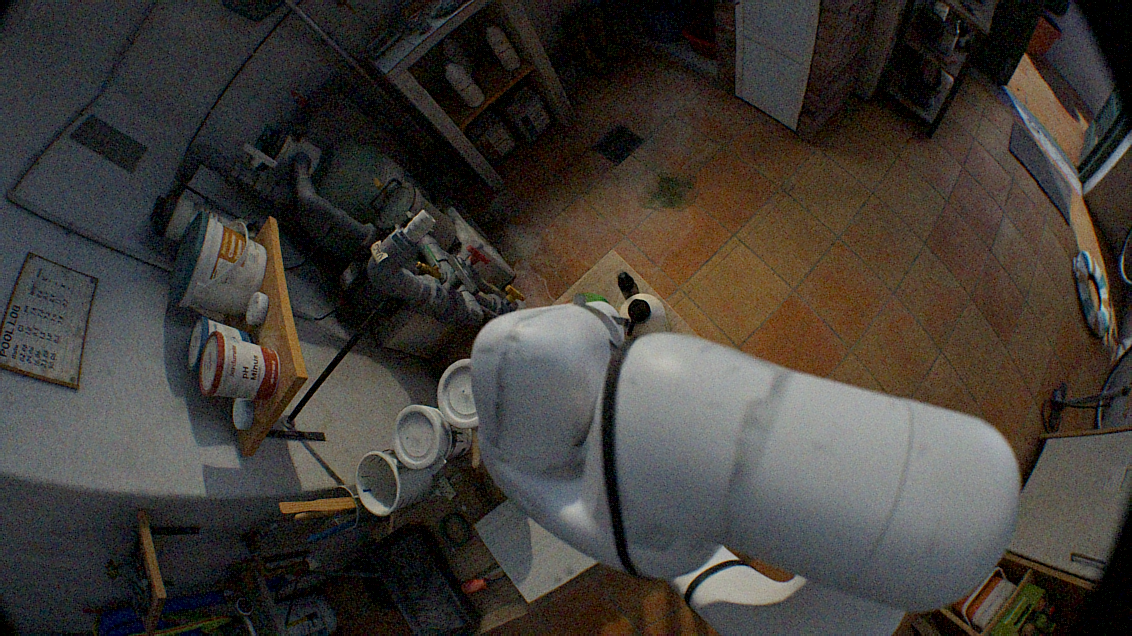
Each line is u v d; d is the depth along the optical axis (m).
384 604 1.218
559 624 1.136
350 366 1.166
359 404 1.068
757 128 1.362
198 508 0.444
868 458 0.077
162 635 0.410
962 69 0.555
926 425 0.071
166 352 0.537
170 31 0.588
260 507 0.590
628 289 0.529
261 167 0.982
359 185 1.211
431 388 1.540
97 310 0.387
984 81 0.766
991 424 0.641
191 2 0.572
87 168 0.427
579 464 0.203
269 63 0.995
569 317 0.216
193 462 0.463
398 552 0.669
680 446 0.118
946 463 0.058
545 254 1.606
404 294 0.685
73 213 0.364
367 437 0.988
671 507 0.119
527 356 0.183
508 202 1.771
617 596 1.099
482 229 1.788
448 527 0.646
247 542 0.617
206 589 0.719
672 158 1.490
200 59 0.768
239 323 0.700
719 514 0.106
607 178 1.590
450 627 0.543
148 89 0.671
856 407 0.091
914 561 0.053
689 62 1.537
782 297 1.171
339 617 1.518
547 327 0.194
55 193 0.302
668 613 1.009
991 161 0.771
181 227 0.619
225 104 0.980
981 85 0.783
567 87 1.767
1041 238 0.571
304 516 0.536
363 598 1.493
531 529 0.571
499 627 1.212
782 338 1.138
